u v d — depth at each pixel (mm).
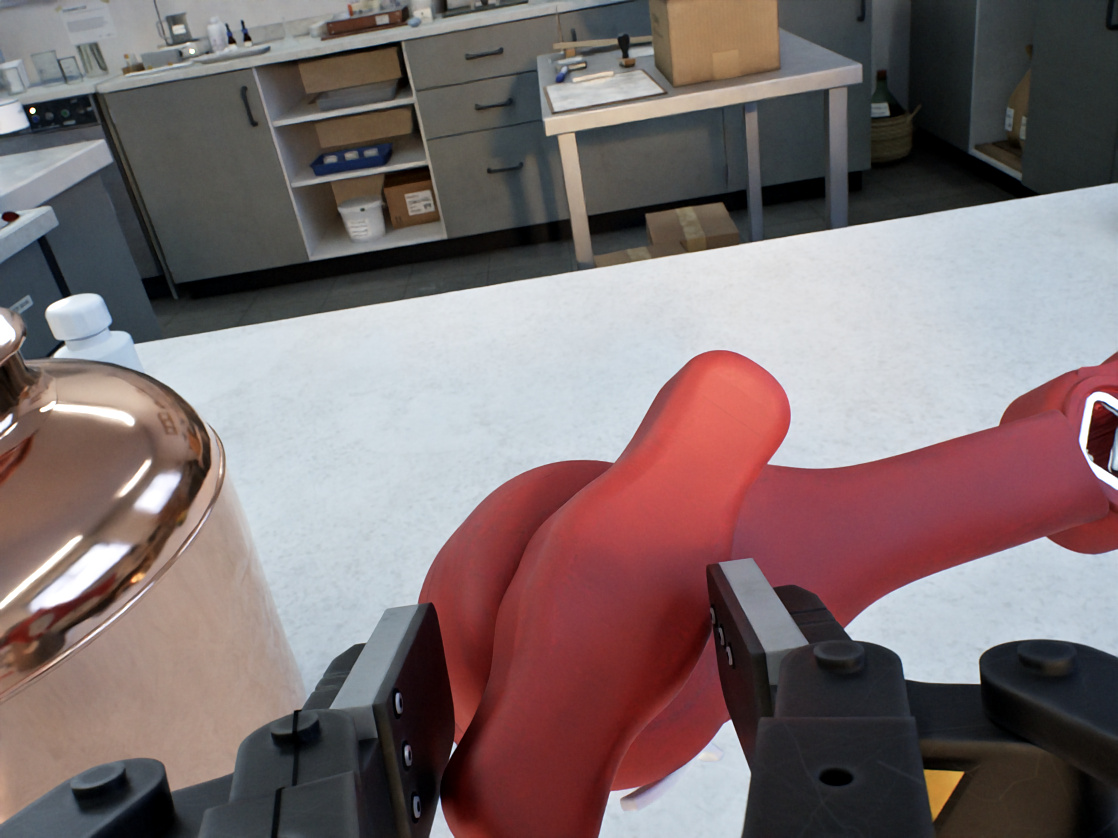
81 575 254
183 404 336
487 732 122
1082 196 906
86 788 90
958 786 88
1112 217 847
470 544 155
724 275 874
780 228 3583
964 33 3574
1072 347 651
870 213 3569
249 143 3594
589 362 755
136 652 268
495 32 3428
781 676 94
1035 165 3151
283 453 701
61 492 265
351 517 607
